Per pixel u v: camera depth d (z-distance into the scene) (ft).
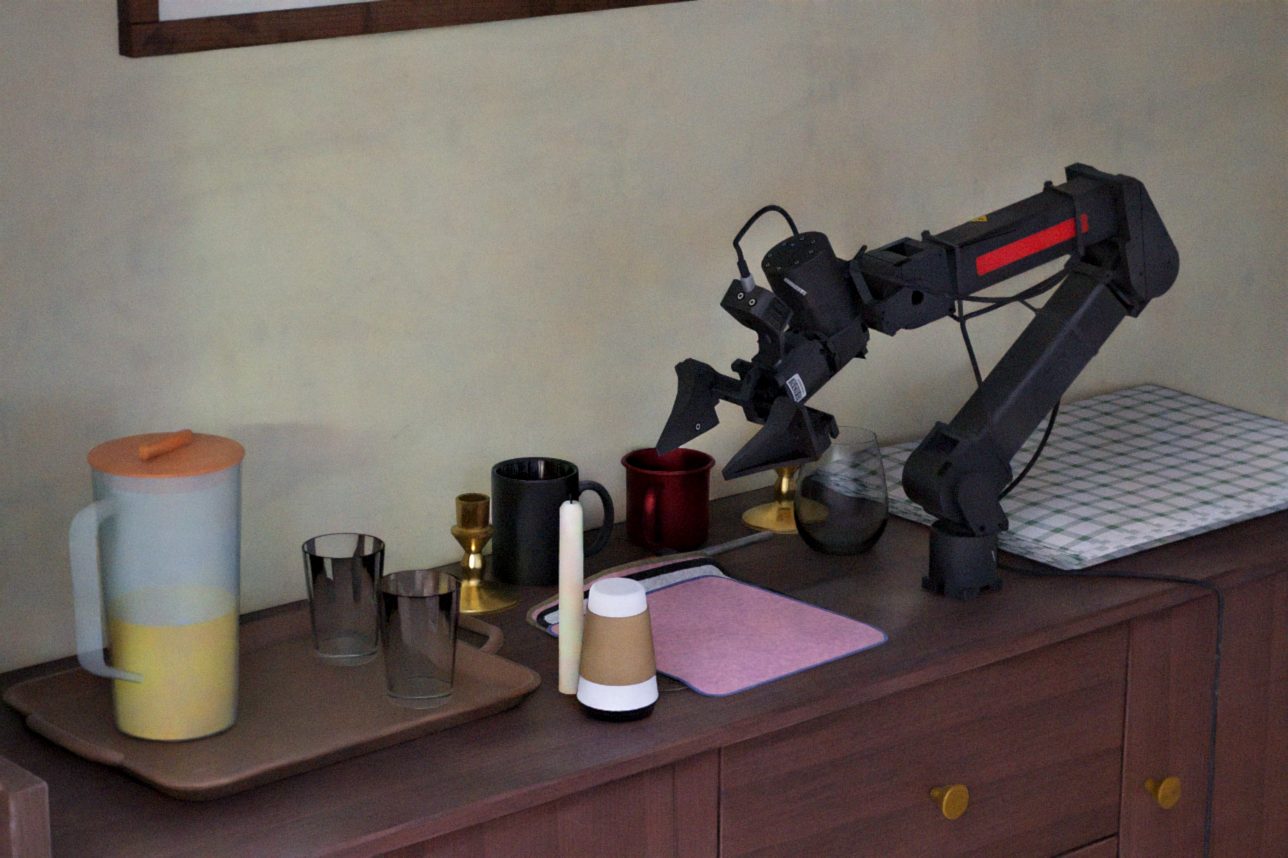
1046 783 8.802
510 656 8.284
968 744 8.533
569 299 9.189
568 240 9.136
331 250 8.568
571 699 7.962
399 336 8.792
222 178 8.277
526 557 8.849
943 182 10.165
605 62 9.084
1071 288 8.826
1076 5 10.414
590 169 9.134
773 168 9.634
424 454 8.946
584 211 9.154
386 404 8.814
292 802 7.267
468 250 8.892
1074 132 10.547
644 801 7.734
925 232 8.592
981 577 8.782
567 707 7.904
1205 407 10.617
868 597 8.798
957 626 8.554
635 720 7.816
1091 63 10.529
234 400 8.459
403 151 8.660
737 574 8.998
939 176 10.146
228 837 7.059
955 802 8.411
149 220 8.152
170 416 8.330
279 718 7.776
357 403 8.743
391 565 8.954
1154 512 9.386
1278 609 9.375
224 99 8.227
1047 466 9.901
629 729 7.753
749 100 9.503
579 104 9.052
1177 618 9.046
